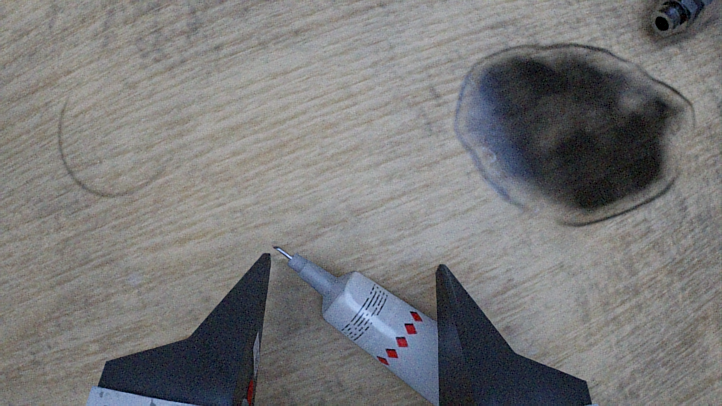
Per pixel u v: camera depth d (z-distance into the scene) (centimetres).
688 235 15.3
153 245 15.2
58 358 14.6
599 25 16.3
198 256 15.1
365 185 15.5
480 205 15.4
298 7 16.2
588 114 15.8
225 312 11.3
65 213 15.3
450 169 15.5
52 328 14.7
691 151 15.7
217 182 15.4
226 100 15.8
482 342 11.1
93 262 15.1
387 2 16.3
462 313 12.2
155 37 16.1
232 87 15.8
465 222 15.3
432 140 15.7
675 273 15.1
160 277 15.0
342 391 14.6
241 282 12.5
